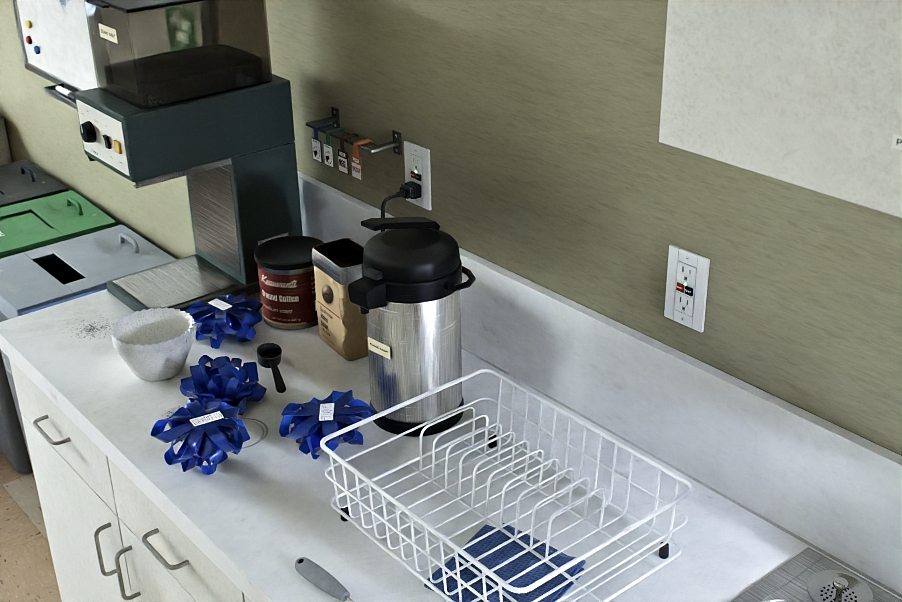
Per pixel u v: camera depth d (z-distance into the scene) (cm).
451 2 185.1
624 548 153.7
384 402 182.1
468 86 188.1
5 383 317.7
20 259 297.0
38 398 216.4
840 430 148.6
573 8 164.5
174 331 205.4
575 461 175.8
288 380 199.2
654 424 174.4
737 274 155.4
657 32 153.7
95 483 203.5
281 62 232.2
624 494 168.0
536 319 189.2
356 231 225.2
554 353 188.2
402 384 178.8
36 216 325.2
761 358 156.5
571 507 161.9
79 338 214.5
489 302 197.9
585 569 149.7
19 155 381.8
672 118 115.8
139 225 317.6
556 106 173.3
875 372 142.8
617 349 175.8
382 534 160.7
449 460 176.6
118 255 298.2
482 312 200.4
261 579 152.6
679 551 152.4
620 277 173.5
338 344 205.1
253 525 163.0
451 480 171.9
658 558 155.0
